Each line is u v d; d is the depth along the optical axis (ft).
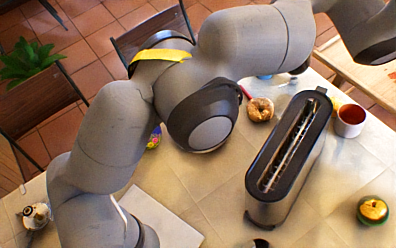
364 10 2.065
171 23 4.825
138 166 3.617
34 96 4.499
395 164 3.193
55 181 2.071
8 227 3.465
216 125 1.528
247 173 2.673
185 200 3.324
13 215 3.531
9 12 9.998
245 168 3.410
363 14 2.064
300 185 2.976
